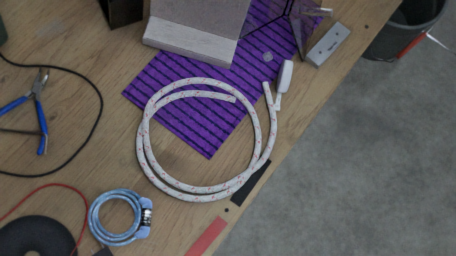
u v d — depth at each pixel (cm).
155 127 100.5
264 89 104.3
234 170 100.0
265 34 108.7
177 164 99.0
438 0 202.7
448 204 201.7
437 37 222.8
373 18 113.6
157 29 103.6
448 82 217.2
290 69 101.7
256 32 108.5
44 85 99.4
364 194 198.7
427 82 216.0
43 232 92.2
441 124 211.2
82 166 96.7
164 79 103.0
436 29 223.9
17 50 101.6
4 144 96.1
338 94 209.4
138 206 94.4
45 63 101.5
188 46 103.4
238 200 98.2
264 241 188.9
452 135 210.4
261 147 102.0
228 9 97.3
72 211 94.1
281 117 104.3
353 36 111.7
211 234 95.8
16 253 90.6
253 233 189.3
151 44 103.9
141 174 97.6
